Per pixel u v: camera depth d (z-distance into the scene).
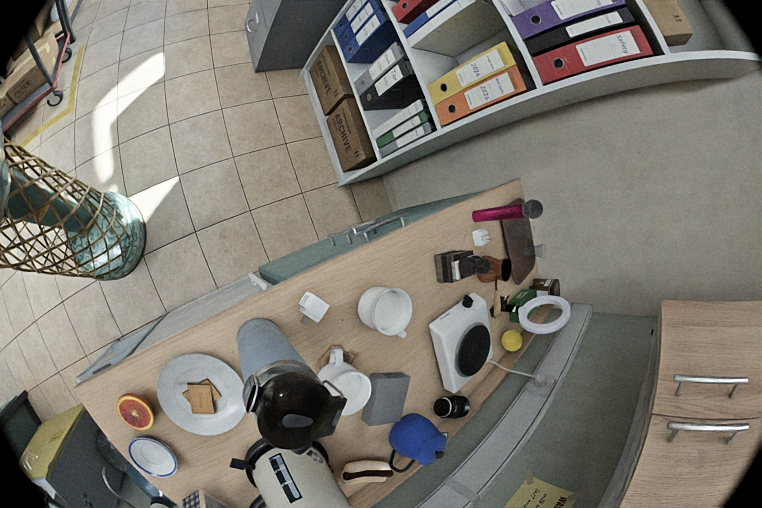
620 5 0.201
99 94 0.582
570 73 0.406
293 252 1.190
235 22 0.998
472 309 0.637
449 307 0.662
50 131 0.392
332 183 1.435
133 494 0.353
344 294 0.490
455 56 0.857
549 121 0.741
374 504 0.458
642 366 0.486
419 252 0.601
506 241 0.806
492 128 0.906
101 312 0.696
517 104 0.560
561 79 0.444
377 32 0.786
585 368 0.628
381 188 1.628
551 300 0.674
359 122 1.149
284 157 1.268
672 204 0.476
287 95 1.255
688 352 0.217
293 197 1.304
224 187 1.092
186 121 0.944
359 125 1.149
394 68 0.801
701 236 0.399
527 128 0.822
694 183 0.379
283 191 1.271
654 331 0.359
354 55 0.925
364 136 1.166
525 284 0.934
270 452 0.349
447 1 0.520
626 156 0.566
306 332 0.444
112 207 0.604
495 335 0.804
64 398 0.424
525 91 0.532
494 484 0.420
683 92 0.288
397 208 1.628
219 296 0.800
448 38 0.683
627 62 0.275
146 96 0.781
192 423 0.298
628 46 0.254
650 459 0.130
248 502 0.330
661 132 0.425
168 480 0.242
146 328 0.773
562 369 0.640
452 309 0.634
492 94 0.593
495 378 0.750
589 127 0.633
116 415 0.215
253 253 1.184
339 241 0.960
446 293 0.655
